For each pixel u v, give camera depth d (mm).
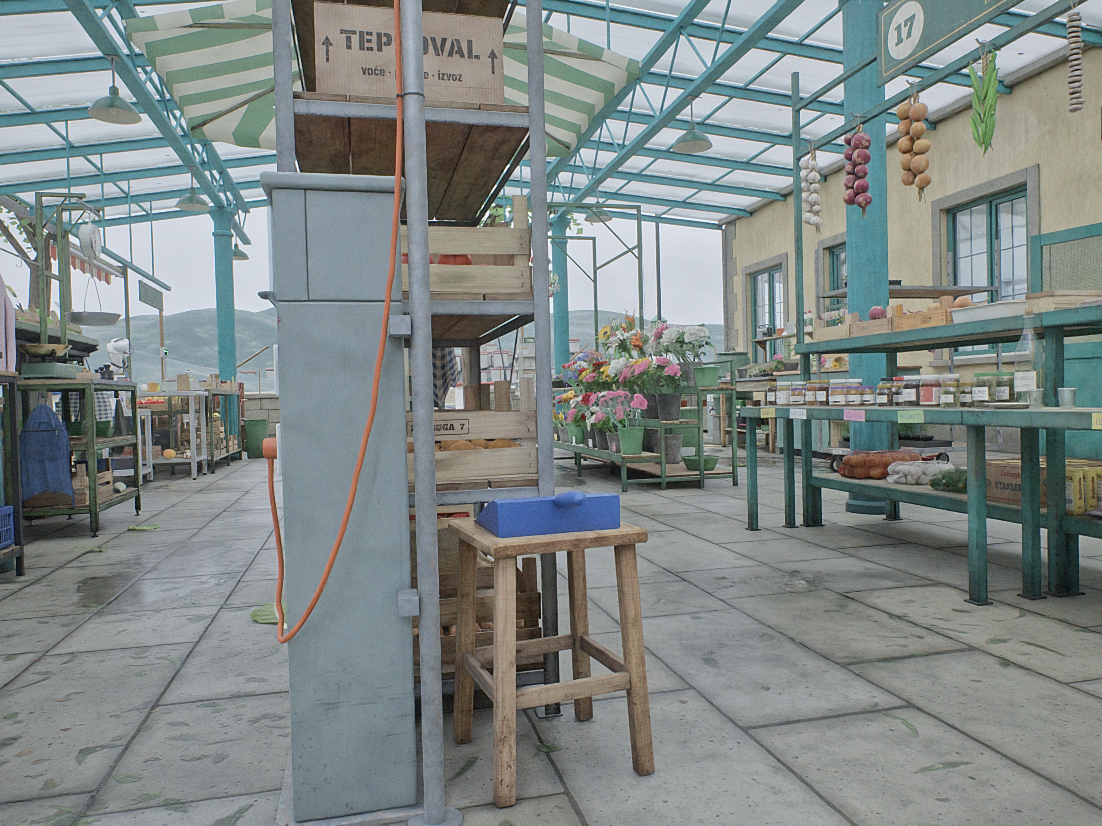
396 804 1311
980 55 2777
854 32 4326
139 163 9792
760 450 9262
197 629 2441
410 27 1243
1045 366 2580
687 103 6777
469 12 2003
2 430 4452
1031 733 1560
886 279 4358
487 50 1694
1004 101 7967
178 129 8943
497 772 1328
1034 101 7618
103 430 4715
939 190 8888
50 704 1851
